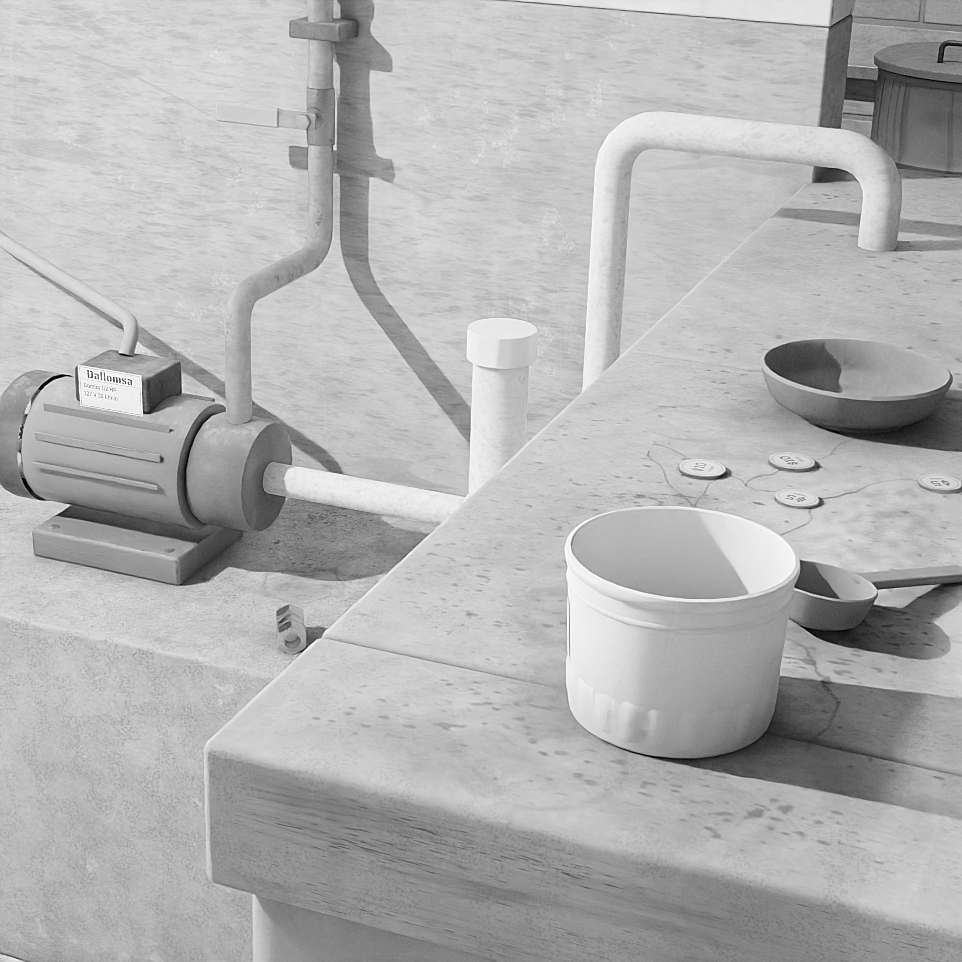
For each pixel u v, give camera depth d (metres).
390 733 0.753
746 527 0.785
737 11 1.741
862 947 0.658
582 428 1.104
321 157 1.913
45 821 1.867
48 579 1.871
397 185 1.937
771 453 1.074
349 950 0.763
